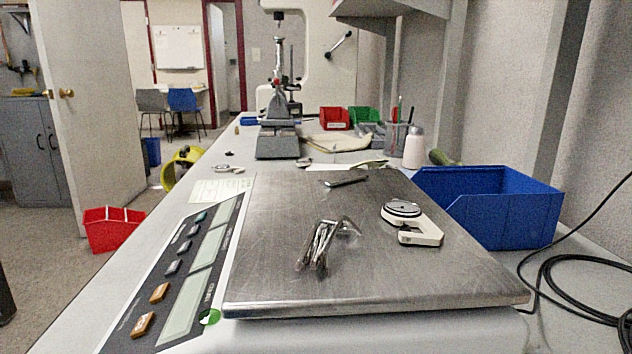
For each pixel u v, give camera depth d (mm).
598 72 534
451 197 606
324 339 222
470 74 918
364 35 2128
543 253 482
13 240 2248
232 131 1369
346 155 1008
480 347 231
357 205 366
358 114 1561
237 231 365
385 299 220
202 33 5651
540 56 660
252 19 2837
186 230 437
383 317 237
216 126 6456
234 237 353
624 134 494
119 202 2700
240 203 444
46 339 328
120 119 2726
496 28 797
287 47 2927
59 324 348
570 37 518
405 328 228
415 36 1299
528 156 598
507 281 236
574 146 586
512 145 752
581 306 369
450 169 583
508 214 466
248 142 1176
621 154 500
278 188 416
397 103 1531
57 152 2637
